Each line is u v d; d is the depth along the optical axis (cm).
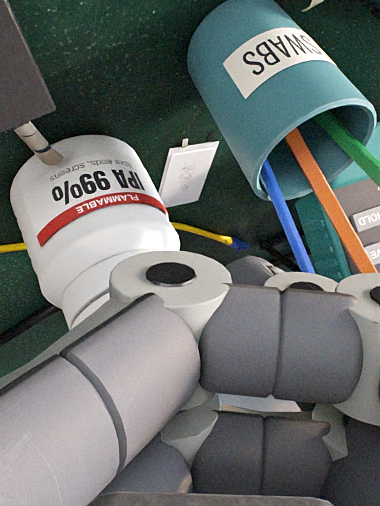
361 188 30.5
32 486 6.2
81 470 6.8
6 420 6.4
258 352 9.2
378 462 9.7
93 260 21.4
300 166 22.2
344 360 9.1
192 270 10.1
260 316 9.3
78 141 23.6
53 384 7.0
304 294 9.6
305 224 32.4
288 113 18.4
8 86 16.9
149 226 22.2
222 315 9.3
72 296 21.6
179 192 31.2
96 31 20.2
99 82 22.3
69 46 20.3
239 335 9.2
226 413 11.0
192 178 30.6
